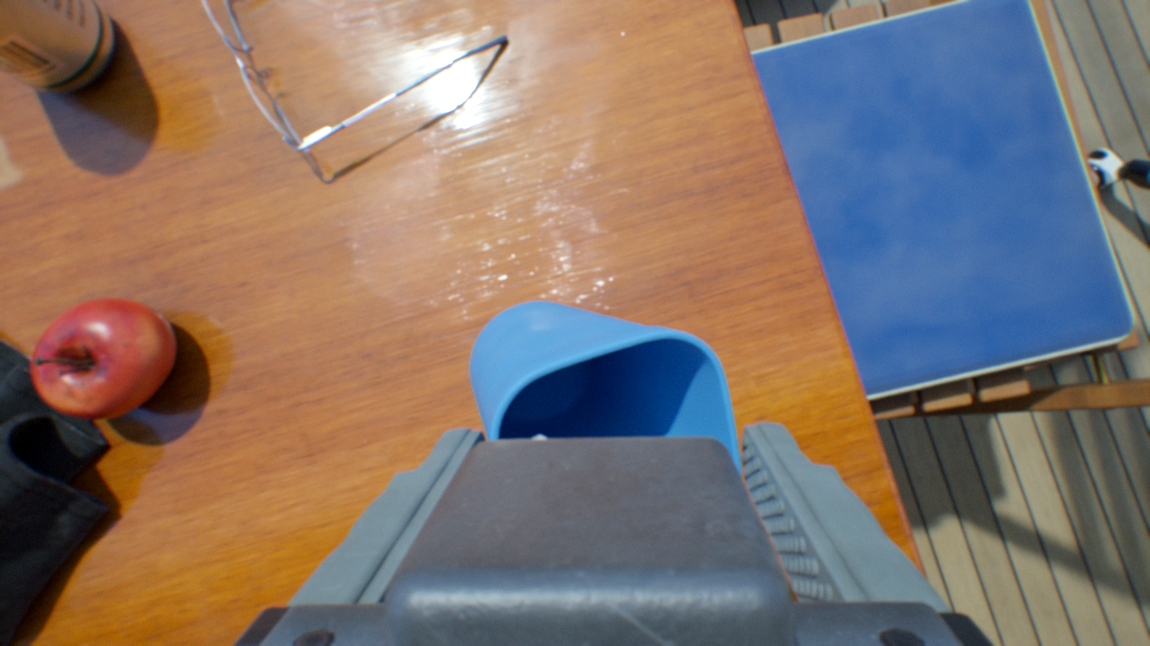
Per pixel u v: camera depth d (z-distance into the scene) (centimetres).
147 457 41.8
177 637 40.6
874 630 8.2
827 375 40.0
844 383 39.9
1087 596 106.7
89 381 37.0
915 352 62.3
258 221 42.9
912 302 62.8
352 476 41.0
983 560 108.1
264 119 43.6
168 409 42.0
